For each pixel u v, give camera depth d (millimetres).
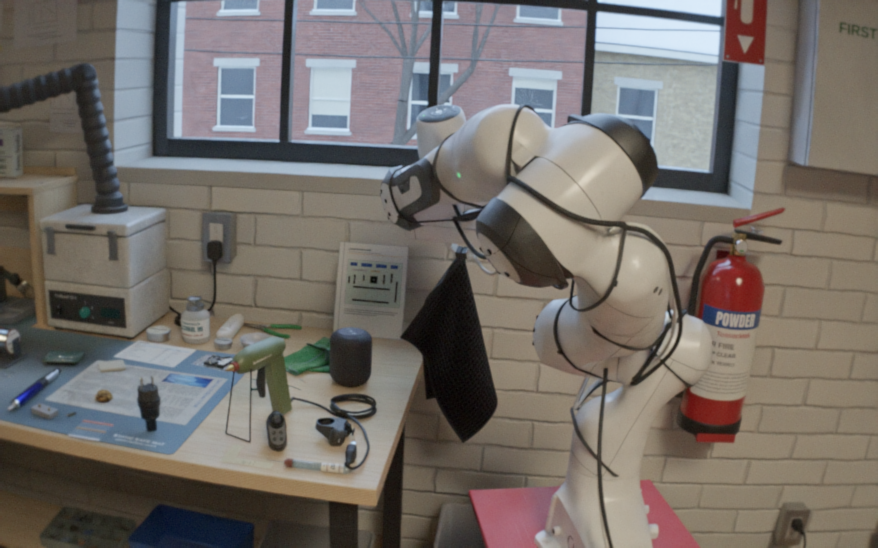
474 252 1061
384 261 1717
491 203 792
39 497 2031
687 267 1658
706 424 1567
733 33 1518
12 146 1663
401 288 1712
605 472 1051
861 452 1719
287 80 1869
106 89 1699
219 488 1931
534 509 1224
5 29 1687
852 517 1766
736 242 1514
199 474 1113
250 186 1717
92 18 1659
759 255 1632
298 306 1777
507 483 1834
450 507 1771
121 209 1629
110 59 1679
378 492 1106
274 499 1919
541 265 769
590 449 1051
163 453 1126
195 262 1780
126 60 1733
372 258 1719
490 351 1754
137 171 1738
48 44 1685
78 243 1537
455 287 1425
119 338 1592
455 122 1176
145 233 1605
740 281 1491
